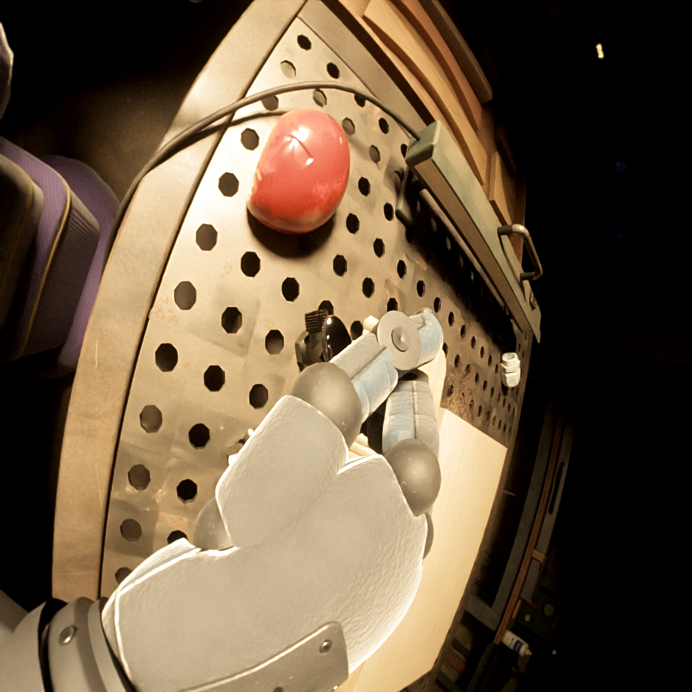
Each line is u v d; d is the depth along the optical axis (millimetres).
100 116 607
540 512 1121
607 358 1091
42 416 571
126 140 680
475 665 1561
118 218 151
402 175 296
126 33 595
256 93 176
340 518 53
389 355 80
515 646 951
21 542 483
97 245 555
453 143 239
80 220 423
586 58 1061
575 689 948
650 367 909
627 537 1094
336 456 62
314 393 67
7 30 295
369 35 327
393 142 285
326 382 69
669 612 698
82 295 540
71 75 508
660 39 670
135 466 192
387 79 274
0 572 406
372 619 53
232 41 170
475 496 429
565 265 1419
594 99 1304
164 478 169
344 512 54
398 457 67
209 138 172
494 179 603
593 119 1431
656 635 706
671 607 700
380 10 347
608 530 1215
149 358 162
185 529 179
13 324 287
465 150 525
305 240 304
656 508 997
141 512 158
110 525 143
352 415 69
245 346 205
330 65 246
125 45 604
